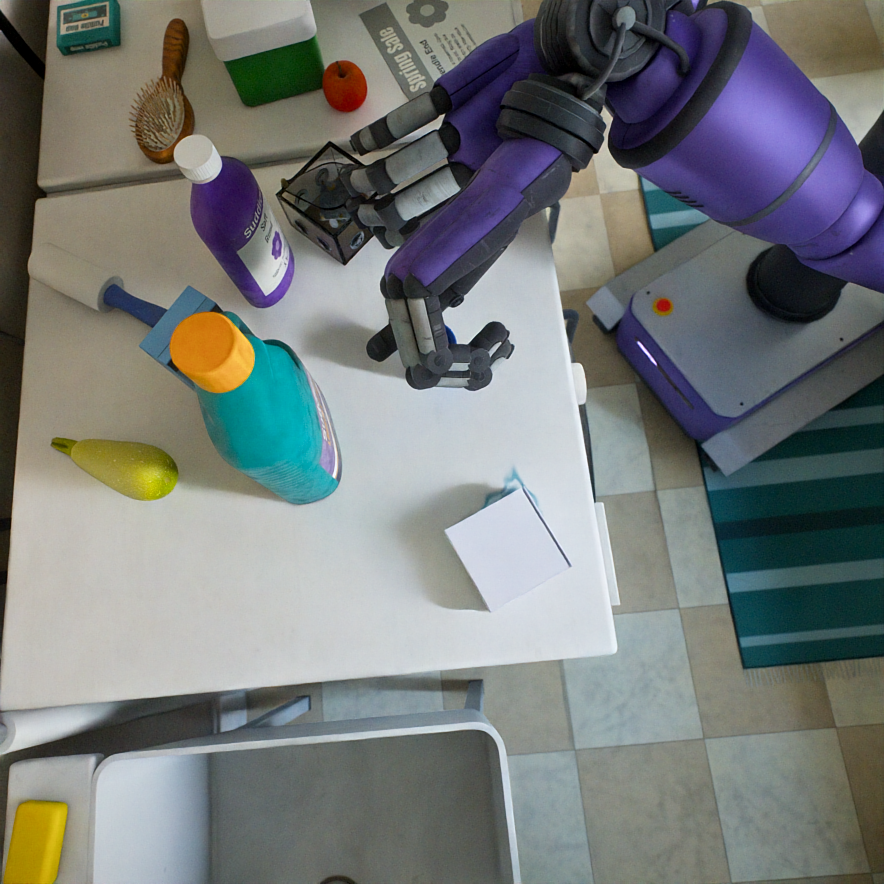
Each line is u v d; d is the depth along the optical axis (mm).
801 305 1474
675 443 1759
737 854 1502
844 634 1597
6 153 1015
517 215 535
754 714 1574
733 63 507
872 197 607
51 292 899
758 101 525
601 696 1613
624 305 1683
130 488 735
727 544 1675
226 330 539
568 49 513
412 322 585
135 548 795
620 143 587
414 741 1093
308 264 876
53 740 890
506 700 1629
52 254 839
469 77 650
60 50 994
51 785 828
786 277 1424
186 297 717
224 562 781
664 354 1541
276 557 777
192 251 897
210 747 823
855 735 1544
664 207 1937
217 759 1112
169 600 775
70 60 1003
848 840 1491
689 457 1746
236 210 701
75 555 799
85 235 918
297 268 876
